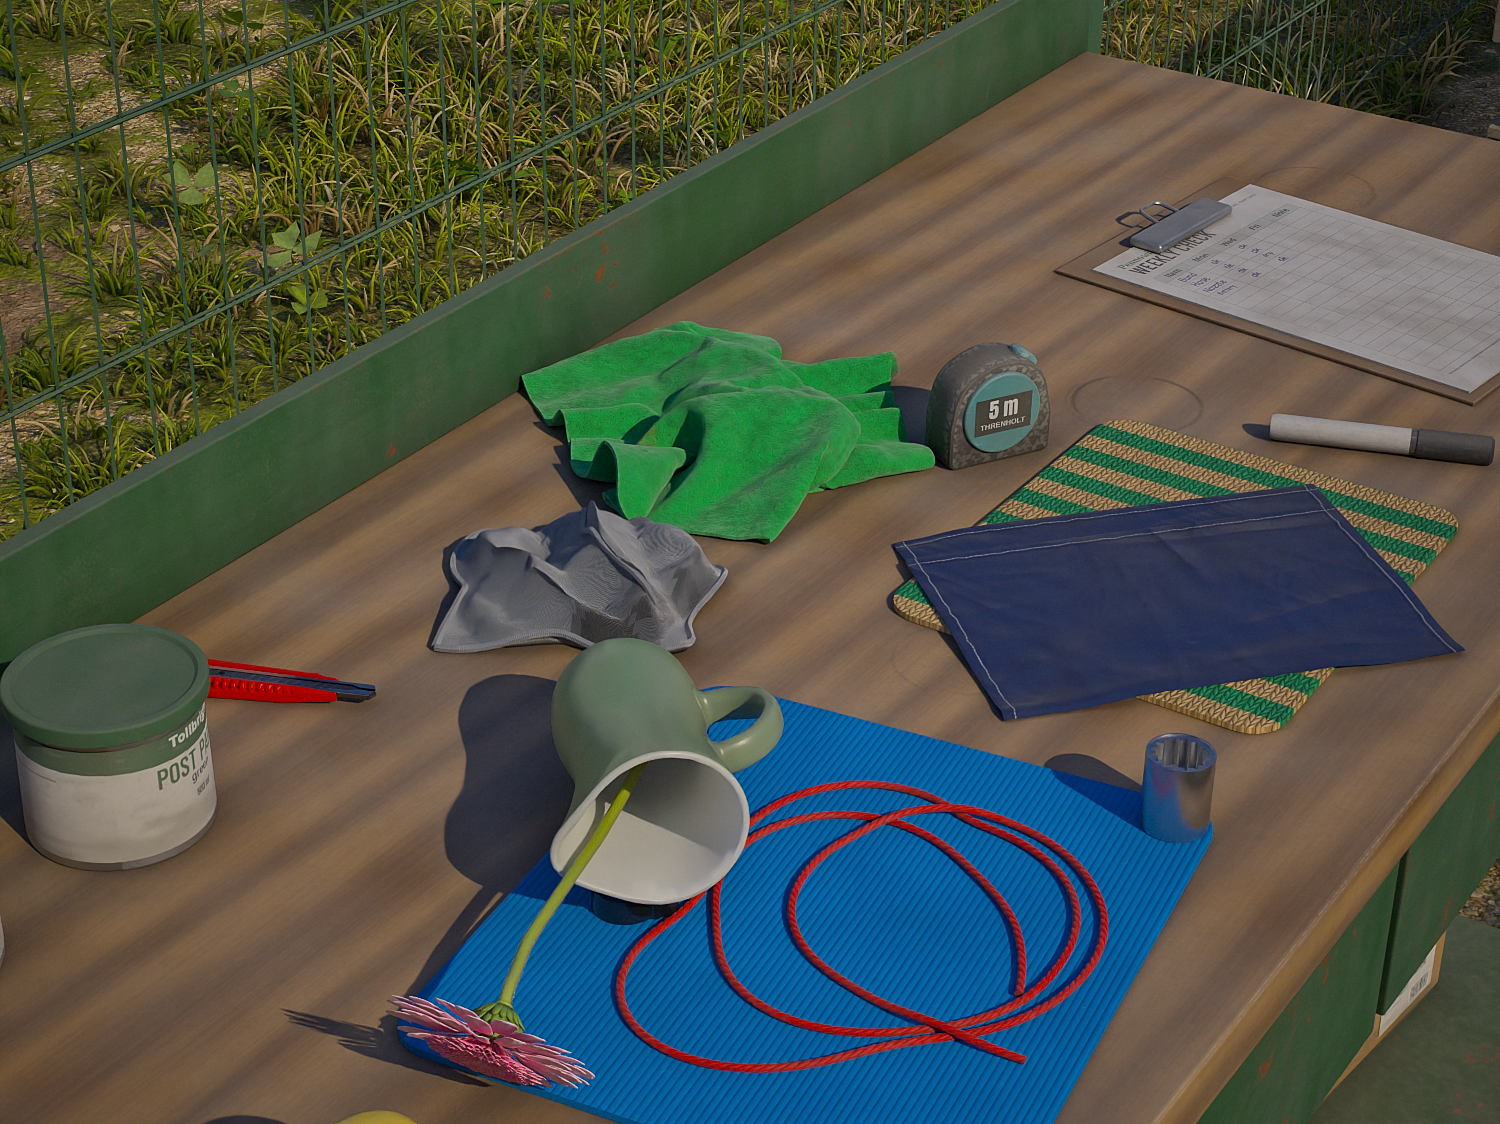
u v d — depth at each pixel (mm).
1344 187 2071
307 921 1278
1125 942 1264
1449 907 1569
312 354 2485
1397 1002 2259
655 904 1255
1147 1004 1232
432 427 1690
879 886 1299
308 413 1584
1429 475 1672
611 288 1815
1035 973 1243
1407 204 2044
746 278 1915
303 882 1304
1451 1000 2309
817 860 1310
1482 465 1684
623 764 1221
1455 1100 2199
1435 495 1650
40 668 1316
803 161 1979
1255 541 1586
